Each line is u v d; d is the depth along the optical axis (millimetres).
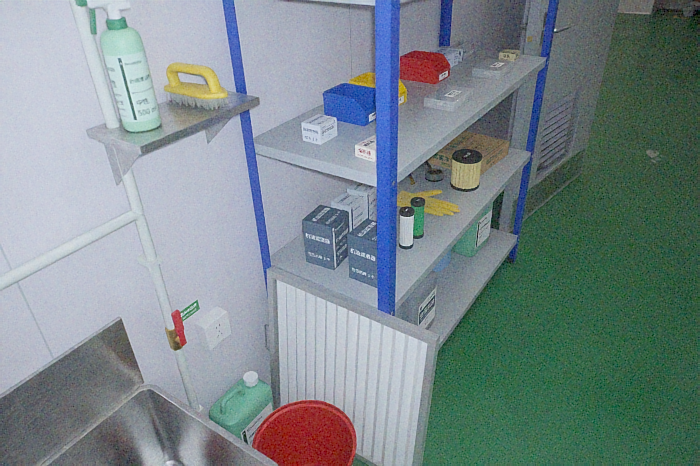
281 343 1664
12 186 947
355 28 1684
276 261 1593
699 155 3415
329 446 1574
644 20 6970
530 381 1880
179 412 1280
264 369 1796
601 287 2312
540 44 2201
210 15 1202
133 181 1100
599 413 1755
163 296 1260
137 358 1307
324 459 1611
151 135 990
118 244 1168
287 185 1617
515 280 2374
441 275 2194
